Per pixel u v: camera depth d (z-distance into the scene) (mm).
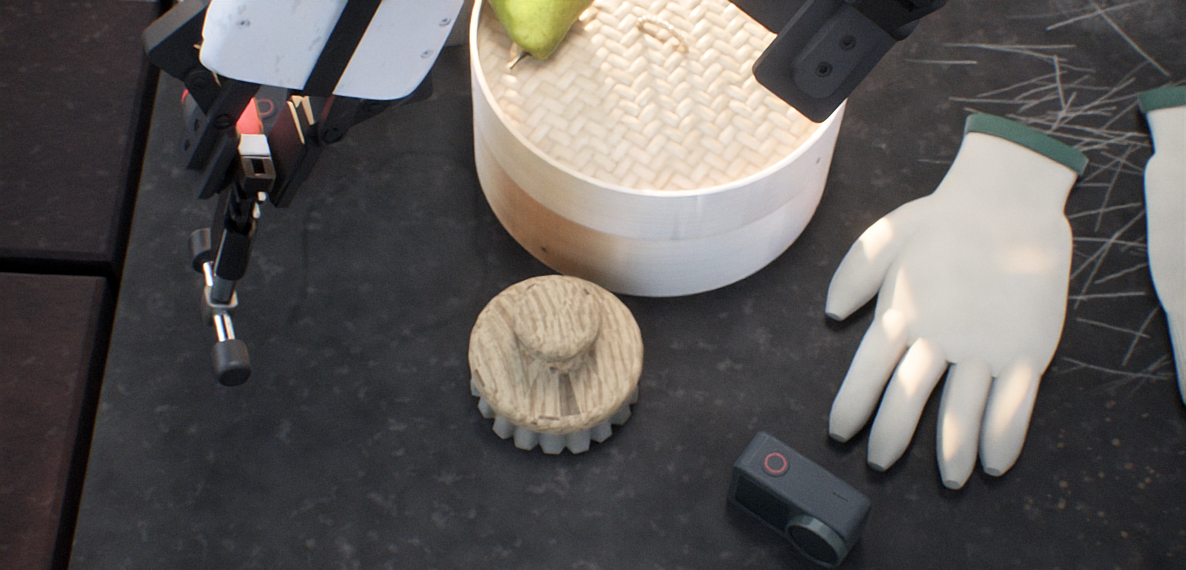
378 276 1116
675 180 1041
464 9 1176
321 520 1037
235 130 829
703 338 1104
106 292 1120
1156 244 1129
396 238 1129
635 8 1093
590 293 1030
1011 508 1057
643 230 1056
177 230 1126
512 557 1031
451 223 1136
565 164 1045
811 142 1048
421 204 1142
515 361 1044
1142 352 1111
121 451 1053
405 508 1043
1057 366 1104
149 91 1202
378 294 1110
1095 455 1076
